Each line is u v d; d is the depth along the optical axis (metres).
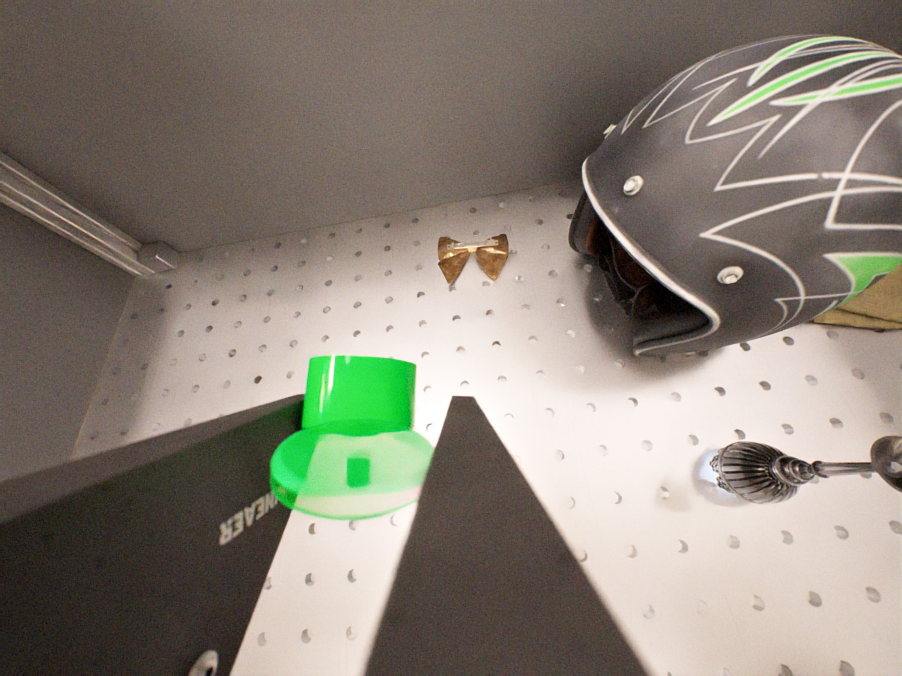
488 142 0.458
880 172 0.189
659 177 0.228
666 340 0.314
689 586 0.312
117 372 0.514
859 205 0.194
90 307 0.506
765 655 0.287
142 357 0.510
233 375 0.474
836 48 0.201
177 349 0.507
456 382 0.424
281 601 0.353
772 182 0.198
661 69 0.394
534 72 0.383
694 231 0.223
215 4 0.305
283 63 0.351
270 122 0.404
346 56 0.351
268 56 0.344
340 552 0.364
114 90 0.358
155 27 0.315
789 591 0.301
